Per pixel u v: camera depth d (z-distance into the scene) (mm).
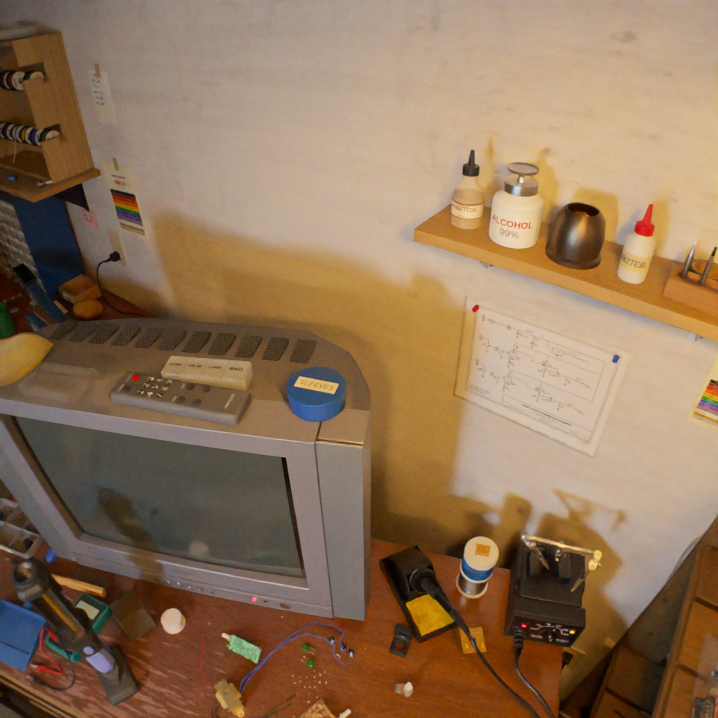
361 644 855
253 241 1108
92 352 735
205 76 935
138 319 923
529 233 619
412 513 1285
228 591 869
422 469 1165
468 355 911
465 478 1091
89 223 1552
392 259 904
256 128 931
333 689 795
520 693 773
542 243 647
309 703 778
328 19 724
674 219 586
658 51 502
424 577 863
